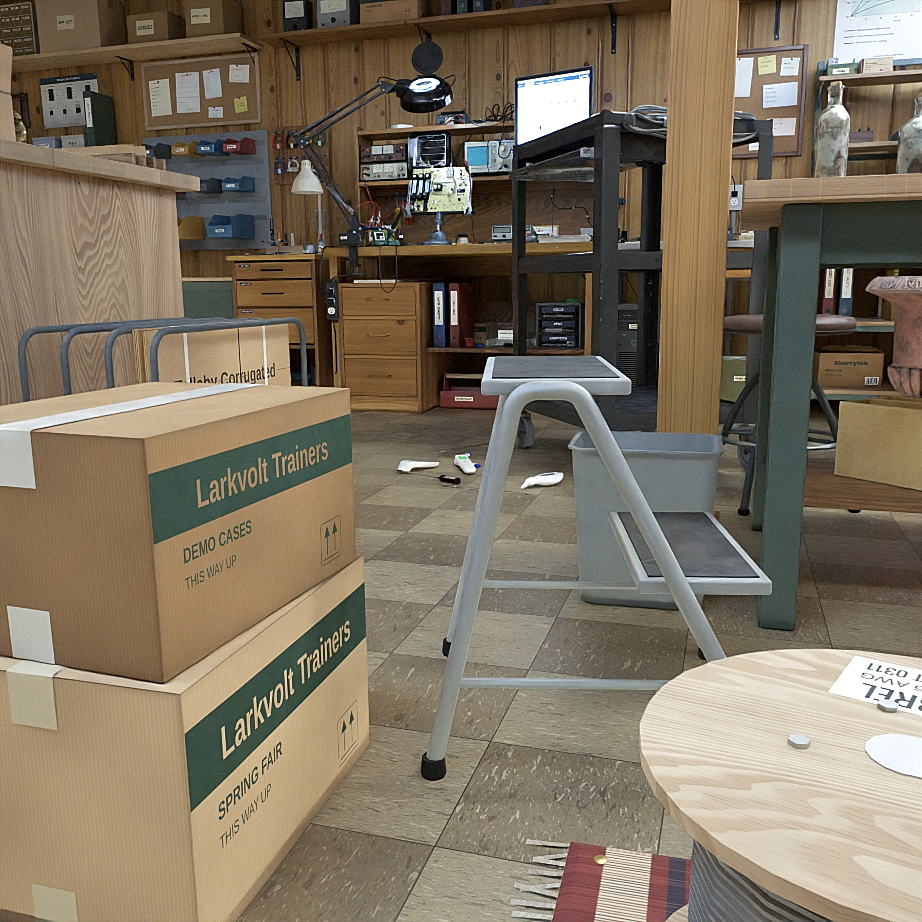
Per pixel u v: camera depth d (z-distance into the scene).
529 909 0.846
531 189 4.281
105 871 0.786
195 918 0.768
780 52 4.033
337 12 4.431
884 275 4.092
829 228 1.390
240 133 4.880
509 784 1.058
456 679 1.050
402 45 4.539
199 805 0.762
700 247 1.706
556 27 4.304
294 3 4.563
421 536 2.105
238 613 0.841
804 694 0.725
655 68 4.209
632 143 2.545
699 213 1.695
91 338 2.222
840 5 3.935
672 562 1.012
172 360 1.916
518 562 1.901
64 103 5.178
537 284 4.569
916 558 1.900
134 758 0.753
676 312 1.742
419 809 1.009
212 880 0.788
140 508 0.716
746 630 1.517
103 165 2.162
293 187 4.166
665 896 0.855
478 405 4.229
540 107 3.882
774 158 4.132
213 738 0.778
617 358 3.827
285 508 0.910
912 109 3.932
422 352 4.083
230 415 0.822
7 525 0.770
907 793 0.584
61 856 0.798
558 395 0.988
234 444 0.819
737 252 2.669
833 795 0.582
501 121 4.096
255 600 0.868
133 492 0.715
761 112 4.103
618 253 2.540
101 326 1.955
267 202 4.911
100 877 0.789
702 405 1.762
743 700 0.716
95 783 0.770
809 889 0.493
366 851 0.935
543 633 1.513
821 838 0.538
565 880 0.884
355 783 1.063
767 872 0.509
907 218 1.356
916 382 3.114
